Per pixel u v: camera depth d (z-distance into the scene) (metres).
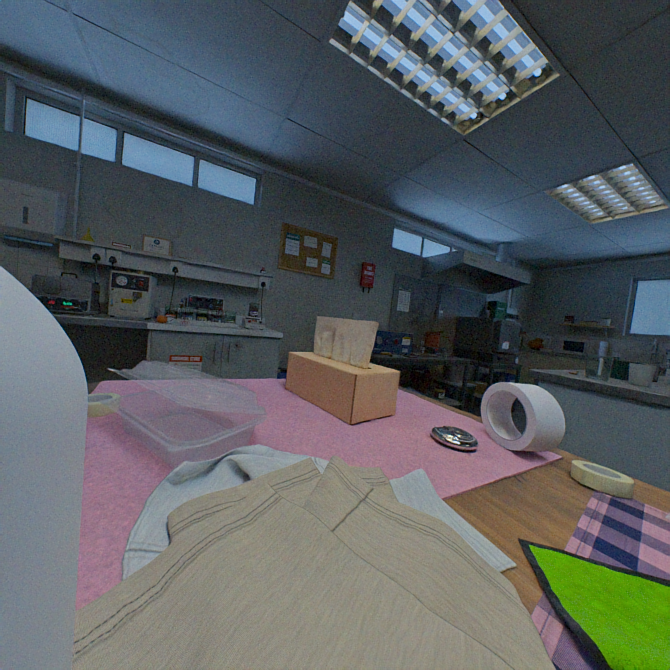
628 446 1.016
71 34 1.430
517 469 0.349
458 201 2.765
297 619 0.134
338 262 2.858
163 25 1.330
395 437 0.408
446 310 3.745
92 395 0.395
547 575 0.192
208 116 1.931
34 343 0.053
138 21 1.324
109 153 1.969
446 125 1.764
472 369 4.187
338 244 2.837
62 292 1.530
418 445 0.389
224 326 1.962
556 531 0.245
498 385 0.436
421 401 0.631
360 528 0.201
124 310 1.711
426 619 0.136
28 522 0.052
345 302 2.947
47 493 0.055
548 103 1.527
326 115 1.800
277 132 2.017
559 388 1.218
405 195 2.762
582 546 0.227
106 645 0.126
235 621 0.127
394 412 0.509
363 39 1.372
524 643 0.142
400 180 2.495
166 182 2.064
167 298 2.138
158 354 1.639
